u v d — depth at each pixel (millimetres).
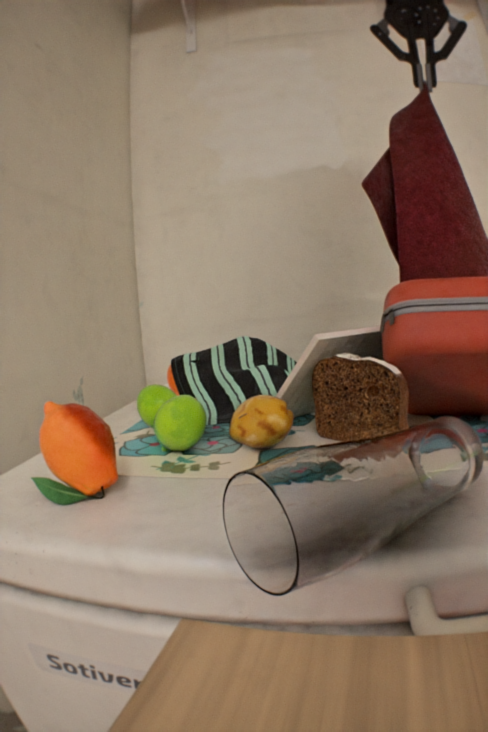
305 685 116
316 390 446
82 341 704
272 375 577
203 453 428
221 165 871
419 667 116
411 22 389
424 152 436
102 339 775
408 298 375
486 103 753
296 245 872
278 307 897
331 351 442
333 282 872
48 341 605
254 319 909
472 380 386
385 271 851
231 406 591
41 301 589
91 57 684
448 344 344
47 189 594
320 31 786
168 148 883
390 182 468
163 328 944
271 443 417
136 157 897
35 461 423
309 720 101
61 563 254
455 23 378
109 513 303
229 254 897
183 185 890
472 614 230
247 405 423
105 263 792
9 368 513
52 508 310
